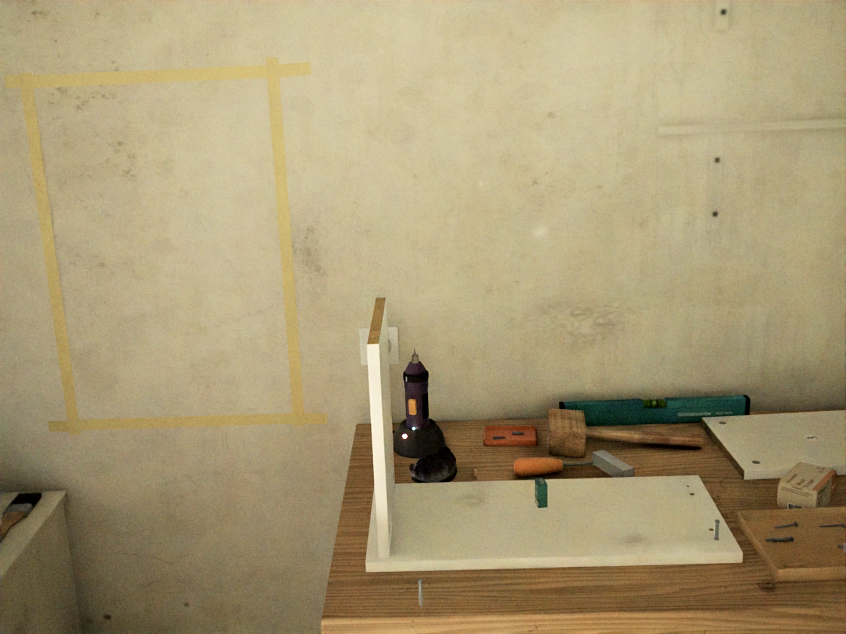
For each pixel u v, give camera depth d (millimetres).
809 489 1743
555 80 2048
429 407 2245
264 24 2032
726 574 1588
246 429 2269
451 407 2243
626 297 2166
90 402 2260
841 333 2177
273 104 2073
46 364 2239
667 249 2136
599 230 2129
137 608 2399
